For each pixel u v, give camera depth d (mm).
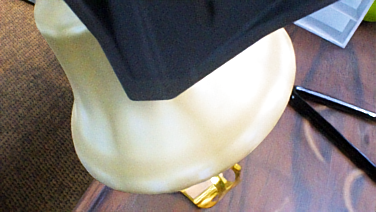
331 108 312
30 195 1132
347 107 310
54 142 1281
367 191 263
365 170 277
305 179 253
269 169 250
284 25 91
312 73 337
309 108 292
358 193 259
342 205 248
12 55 1469
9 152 1201
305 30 383
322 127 288
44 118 1330
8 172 1156
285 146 268
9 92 1352
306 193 246
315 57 356
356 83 350
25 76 1423
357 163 279
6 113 1292
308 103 307
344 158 278
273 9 92
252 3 92
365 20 435
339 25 398
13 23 1586
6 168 1162
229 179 235
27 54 1497
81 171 1243
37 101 1367
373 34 433
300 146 272
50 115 1346
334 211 243
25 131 1271
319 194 248
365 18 426
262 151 258
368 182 270
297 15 87
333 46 381
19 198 1113
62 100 1405
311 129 288
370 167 272
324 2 81
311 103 308
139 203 207
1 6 1633
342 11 368
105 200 201
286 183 246
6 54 1463
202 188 223
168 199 214
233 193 229
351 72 360
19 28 1578
